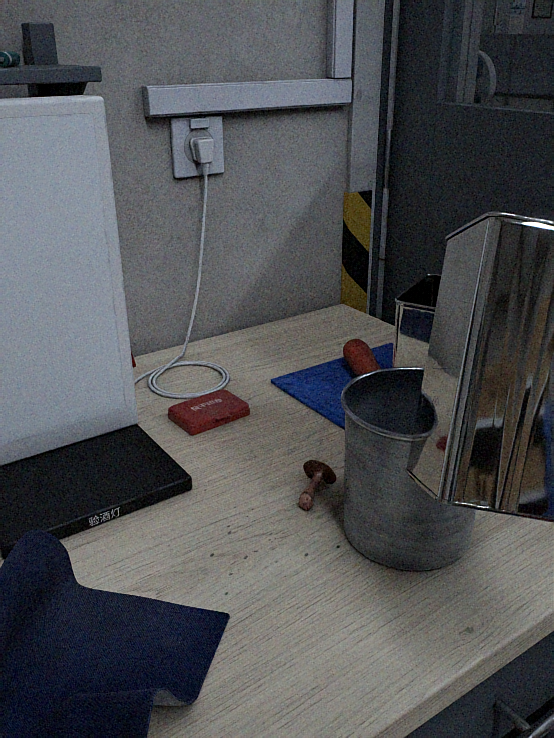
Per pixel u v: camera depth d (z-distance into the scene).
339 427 0.866
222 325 1.161
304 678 0.524
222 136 1.031
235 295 1.155
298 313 1.248
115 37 0.904
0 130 0.638
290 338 1.130
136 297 1.052
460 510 0.609
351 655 0.543
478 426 0.420
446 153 1.095
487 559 0.643
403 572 0.628
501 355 0.419
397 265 1.266
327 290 1.269
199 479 0.765
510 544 0.662
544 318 0.418
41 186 0.676
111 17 0.893
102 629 0.566
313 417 0.890
